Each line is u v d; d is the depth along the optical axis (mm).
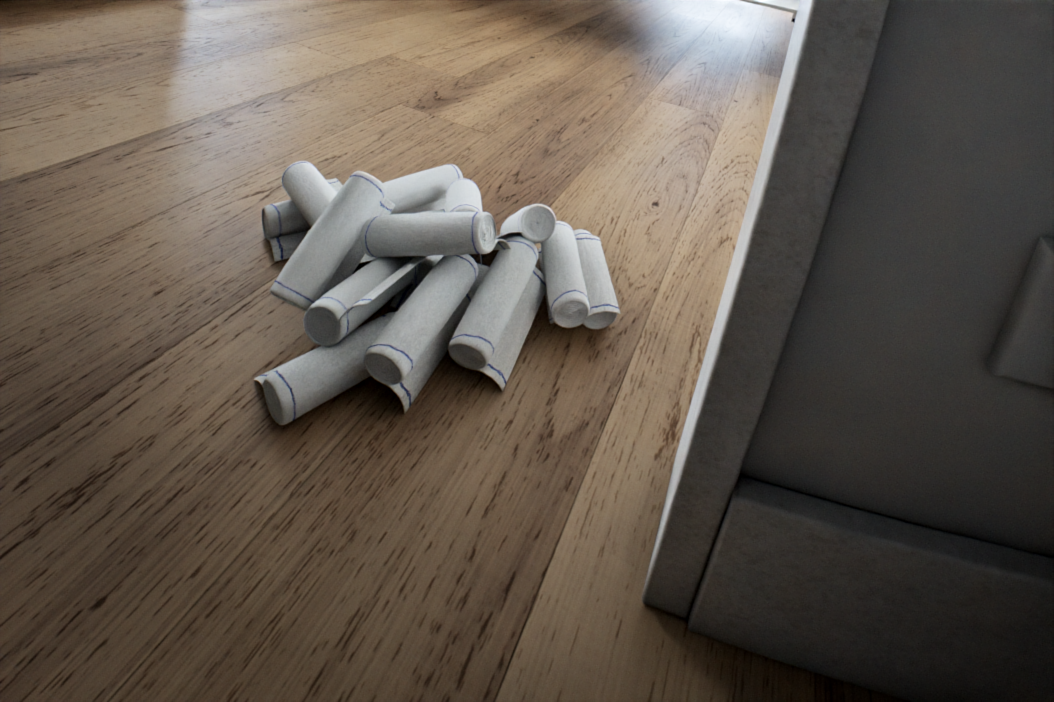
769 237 266
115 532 280
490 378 477
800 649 293
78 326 403
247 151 725
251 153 723
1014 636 263
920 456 278
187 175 638
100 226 515
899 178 262
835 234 272
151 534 286
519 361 505
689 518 301
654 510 386
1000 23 244
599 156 978
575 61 1479
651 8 2400
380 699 245
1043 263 245
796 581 286
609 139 1057
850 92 249
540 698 261
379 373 415
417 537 330
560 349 532
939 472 277
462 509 356
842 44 248
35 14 956
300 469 352
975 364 266
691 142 1120
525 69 1336
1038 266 247
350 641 266
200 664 237
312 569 295
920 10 250
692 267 716
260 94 895
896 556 270
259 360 428
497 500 369
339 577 295
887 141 261
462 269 513
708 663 293
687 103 1341
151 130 706
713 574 296
